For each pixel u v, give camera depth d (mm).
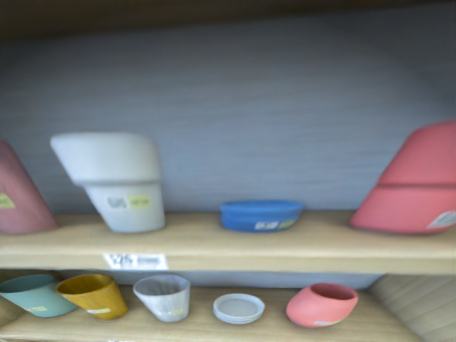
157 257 178
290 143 277
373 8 184
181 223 285
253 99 242
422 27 191
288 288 570
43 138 292
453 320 339
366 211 209
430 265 164
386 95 231
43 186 357
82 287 433
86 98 251
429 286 383
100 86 241
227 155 295
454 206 169
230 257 172
